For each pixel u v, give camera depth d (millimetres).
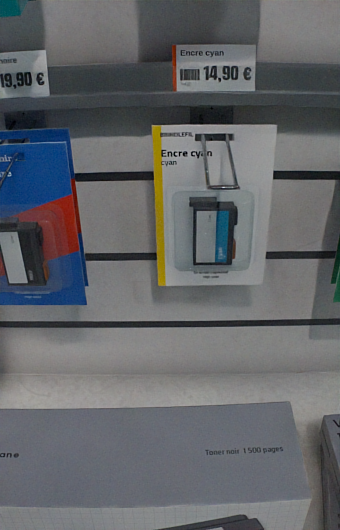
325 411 633
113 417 510
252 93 458
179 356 671
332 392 655
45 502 439
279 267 596
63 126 510
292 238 575
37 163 450
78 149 523
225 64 449
